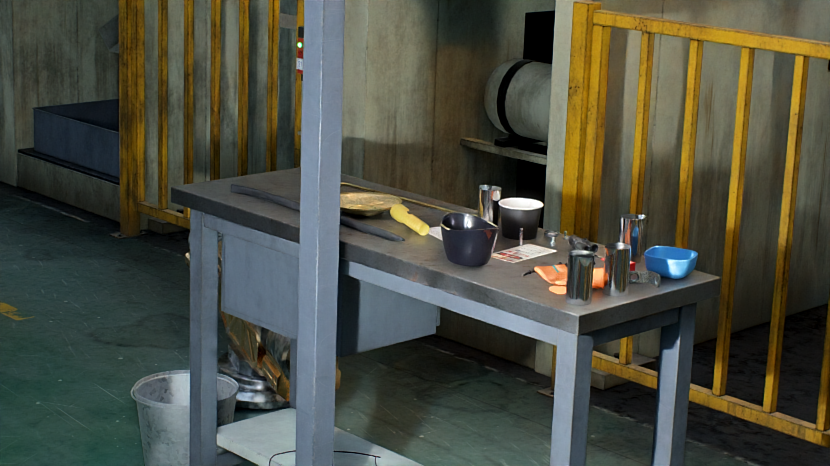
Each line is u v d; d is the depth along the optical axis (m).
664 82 5.264
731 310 4.646
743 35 4.452
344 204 3.791
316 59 3.320
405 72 5.866
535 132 5.910
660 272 3.305
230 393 4.408
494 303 3.204
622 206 5.244
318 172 3.366
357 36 5.742
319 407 3.500
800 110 4.369
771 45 4.391
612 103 5.105
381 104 5.817
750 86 4.489
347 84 5.817
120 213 6.817
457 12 5.985
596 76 4.851
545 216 5.210
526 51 6.280
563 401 3.154
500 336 5.449
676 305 3.253
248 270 3.926
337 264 3.452
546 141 5.951
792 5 5.670
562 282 3.197
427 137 6.008
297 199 3.871
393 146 5.899
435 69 5.967
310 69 3.338
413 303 3.844
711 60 5.413
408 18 5.823
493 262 3.387
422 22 5.874
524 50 6.271
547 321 3.107
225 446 4.095
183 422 4.222
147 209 6.686
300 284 3.462
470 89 6.112
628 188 5.246
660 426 3.406
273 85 5.991
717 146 5.533
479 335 5.522
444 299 3.365
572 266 3.095
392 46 5.797
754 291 5.866
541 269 3.306
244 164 6.195
